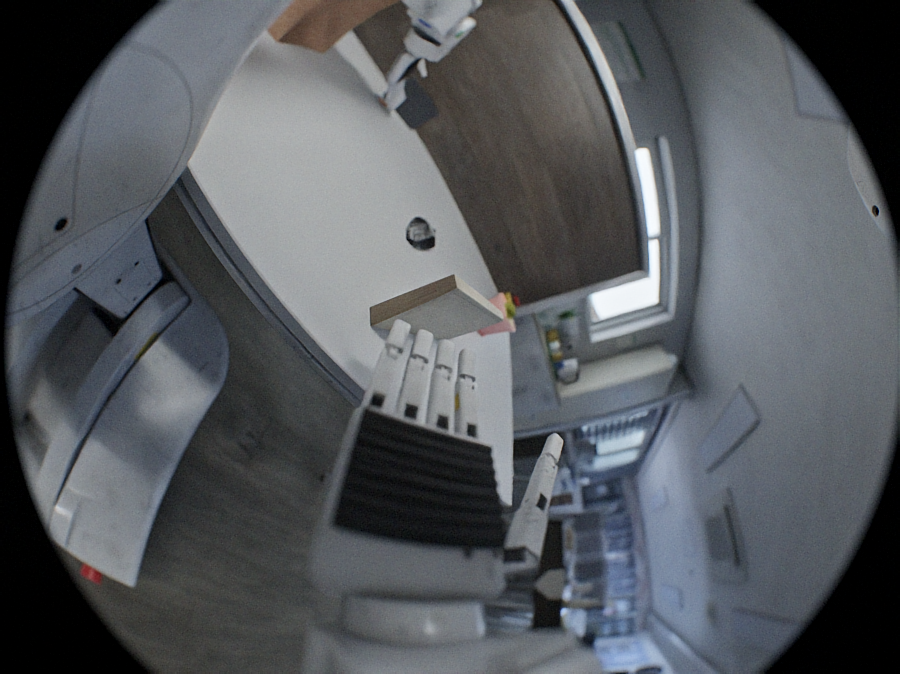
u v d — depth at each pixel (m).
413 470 0.093
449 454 0.110
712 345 1.398
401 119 0.514
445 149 0.645
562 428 2.475
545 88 0.458
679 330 1.800
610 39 0.514
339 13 0.132
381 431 0.100
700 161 0.822
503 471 0.501
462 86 0.491
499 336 0.796
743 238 0.748
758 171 0.420
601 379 2.011
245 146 0.122
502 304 0.543
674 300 1.620
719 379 1.337
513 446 2.884
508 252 0.871
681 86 0.545
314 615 0.438
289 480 0.650
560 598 1.059
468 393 0.165
